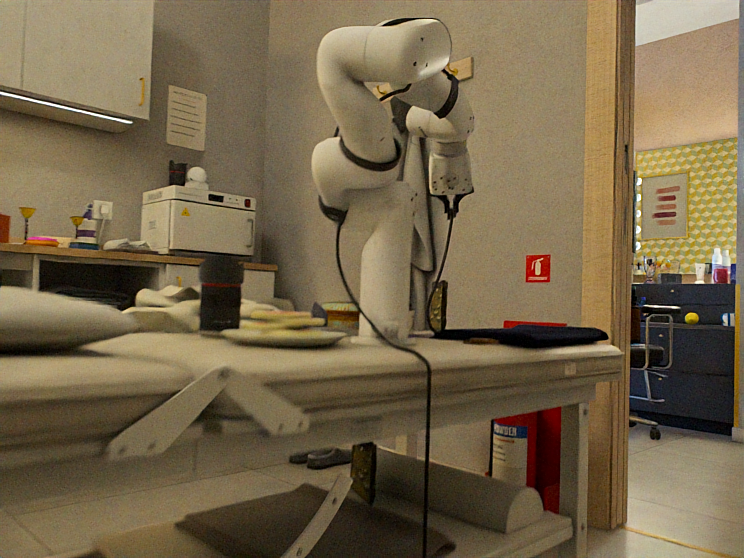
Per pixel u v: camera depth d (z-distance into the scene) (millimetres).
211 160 3281
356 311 1580
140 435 678
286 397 824
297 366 850
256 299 2928
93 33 2546
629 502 2315
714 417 3671
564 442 1511
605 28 2088
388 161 1095
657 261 4307
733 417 3600
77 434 637
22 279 2376
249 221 3016
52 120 2737
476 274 2437
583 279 2104
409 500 1562
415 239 2538
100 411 656
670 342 3517
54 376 643
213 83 3290
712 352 3695
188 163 3189
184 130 3172
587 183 2109
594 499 2042
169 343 1054
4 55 2321
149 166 3045
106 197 2900
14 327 719
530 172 2285
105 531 1871
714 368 3683
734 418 3486
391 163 1089
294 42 3362
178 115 3149
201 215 2847
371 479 1532
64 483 682
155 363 756
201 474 2511
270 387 806
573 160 2165
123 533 1300
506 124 2369
